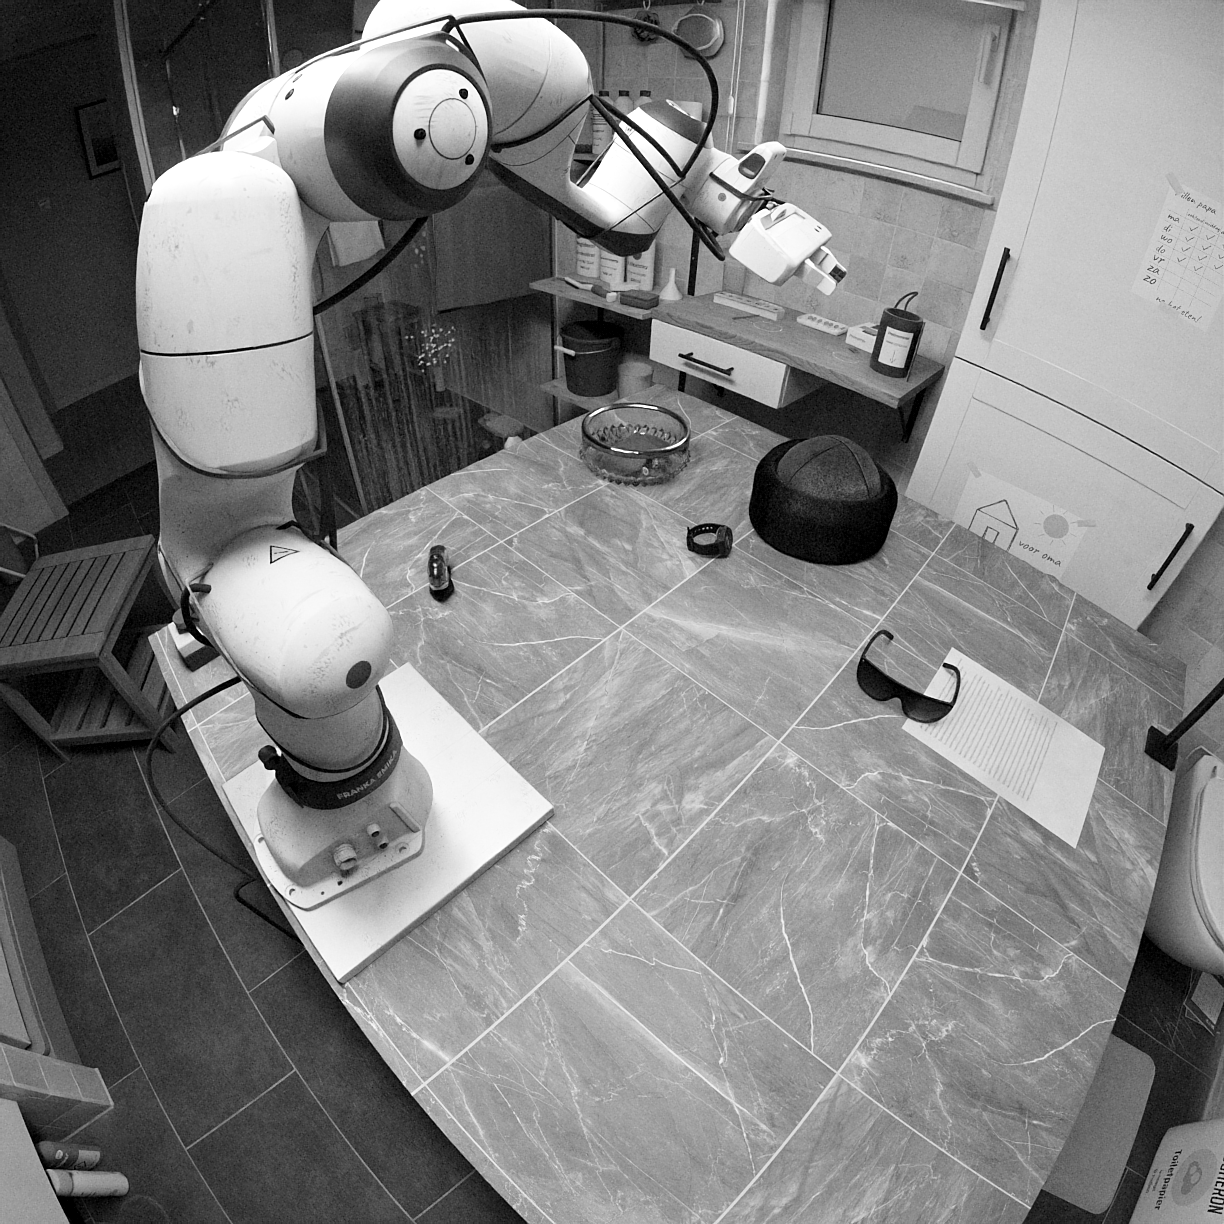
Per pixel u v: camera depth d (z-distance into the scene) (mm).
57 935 1048
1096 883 586
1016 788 691
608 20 277
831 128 1245
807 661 846
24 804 1280
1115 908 559
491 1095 457
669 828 664
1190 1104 772
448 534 1031
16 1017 776
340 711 381
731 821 671
